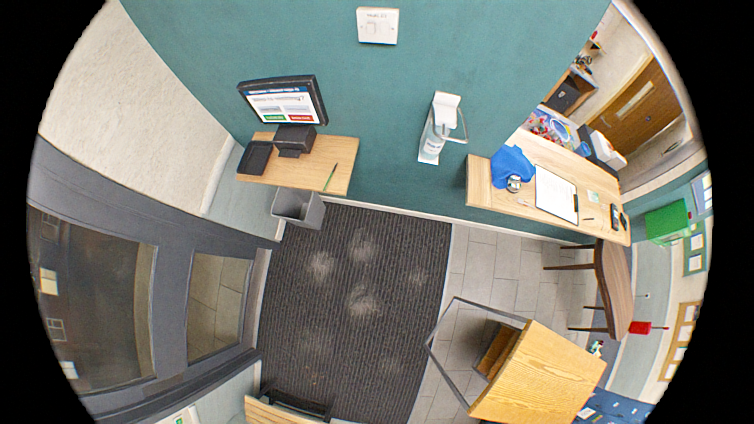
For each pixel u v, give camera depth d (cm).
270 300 161.3
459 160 82.1
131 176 39.1
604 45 71.9
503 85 40.1
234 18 28.1
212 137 77.5
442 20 28.4
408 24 31.5
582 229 65.5
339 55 43.3
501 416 50.8
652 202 39.4
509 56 31.1
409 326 153.4
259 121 77.2
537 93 37.3
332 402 126.6
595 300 141.4
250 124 79.8
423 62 41.4
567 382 50.0
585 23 10.9
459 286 159.6
